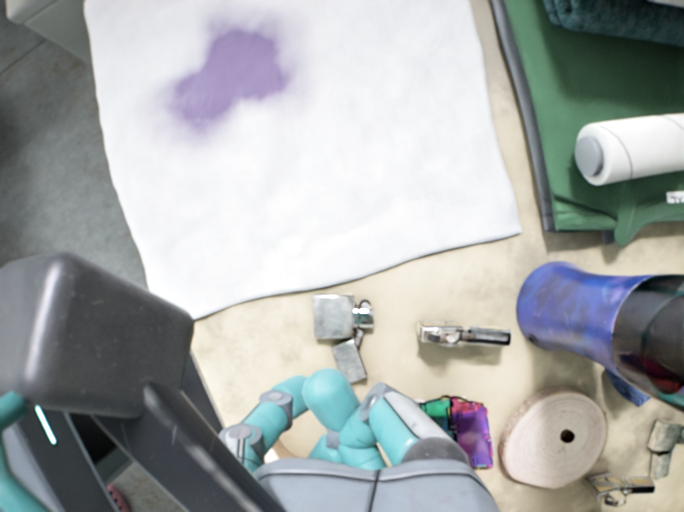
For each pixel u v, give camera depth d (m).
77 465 0.309
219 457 0.052
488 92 0.241
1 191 0.772
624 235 0.273
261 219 0.265
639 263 0.313
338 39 0.209
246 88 0.217
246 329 0.301
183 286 0.275
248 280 0.283
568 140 0.235
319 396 0.140
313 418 0.343
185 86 0.207
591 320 0.215
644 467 0.419
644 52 0.205
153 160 0.228
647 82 0.217
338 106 0.233
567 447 0.369
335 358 0.308
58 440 0.288
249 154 0.240
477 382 0.347
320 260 0.282
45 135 0.739
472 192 0.272
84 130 0.771
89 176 0.840
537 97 0.219
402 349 0.326
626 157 0.200
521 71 0.224
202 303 0.283
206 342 0.301
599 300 0.209
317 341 0.314
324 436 0.166
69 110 0.726
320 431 0.350
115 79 0.189
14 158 0.738
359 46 0.213
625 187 0.257
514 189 0.277
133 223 0.249
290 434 0.347
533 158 0.257
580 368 0.353
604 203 0.260
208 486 0.051
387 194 0.268
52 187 0.822
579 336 0.236
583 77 0.214
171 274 0.270
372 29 0.207
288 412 0.165
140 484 1.322
